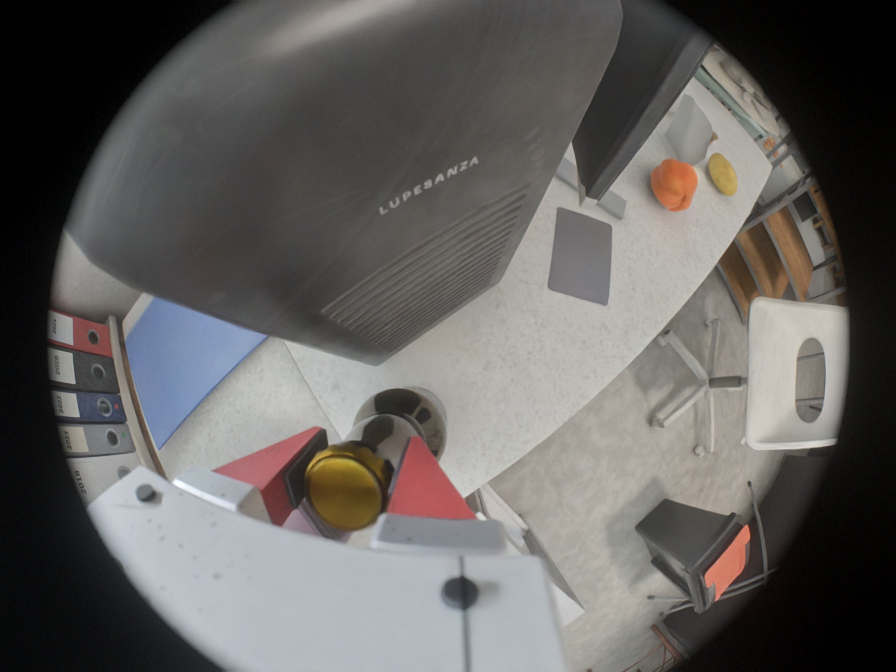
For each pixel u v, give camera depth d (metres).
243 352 0.326
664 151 0.379
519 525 0.823
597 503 0.960
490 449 0.300
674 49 0.070
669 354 1.057
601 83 0.146
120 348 0.345
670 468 0.977
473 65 0.051
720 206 0.365
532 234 0.340
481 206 0.128
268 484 0.067
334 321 0.139
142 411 0.322
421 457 0.090
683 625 0.637
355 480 0.080
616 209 0.336
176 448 0.316
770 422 0.504
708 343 1.068
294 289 0.093
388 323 0.197
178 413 0.309
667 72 0.087
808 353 1.071
